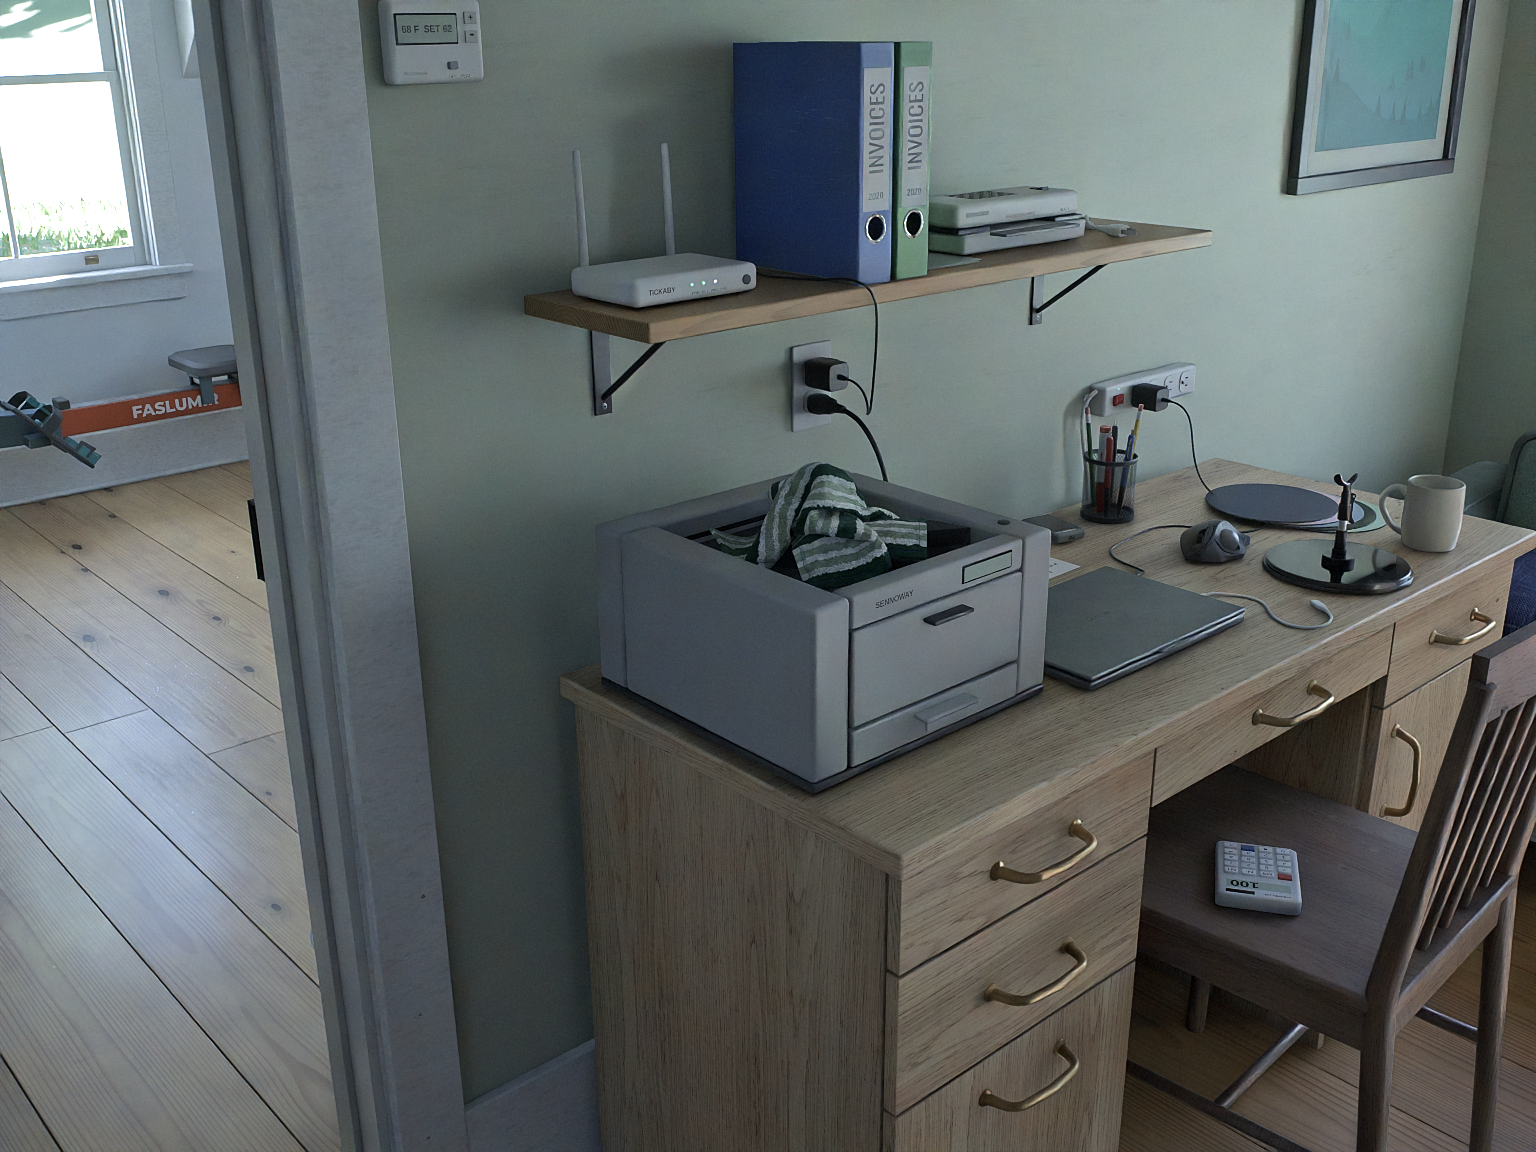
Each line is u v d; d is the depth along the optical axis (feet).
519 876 6.161
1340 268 9.348
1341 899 6.070
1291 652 5.997
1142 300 8.035
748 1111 5.695
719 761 5.179
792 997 5.297
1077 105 7.277
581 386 5.753
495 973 6.207
